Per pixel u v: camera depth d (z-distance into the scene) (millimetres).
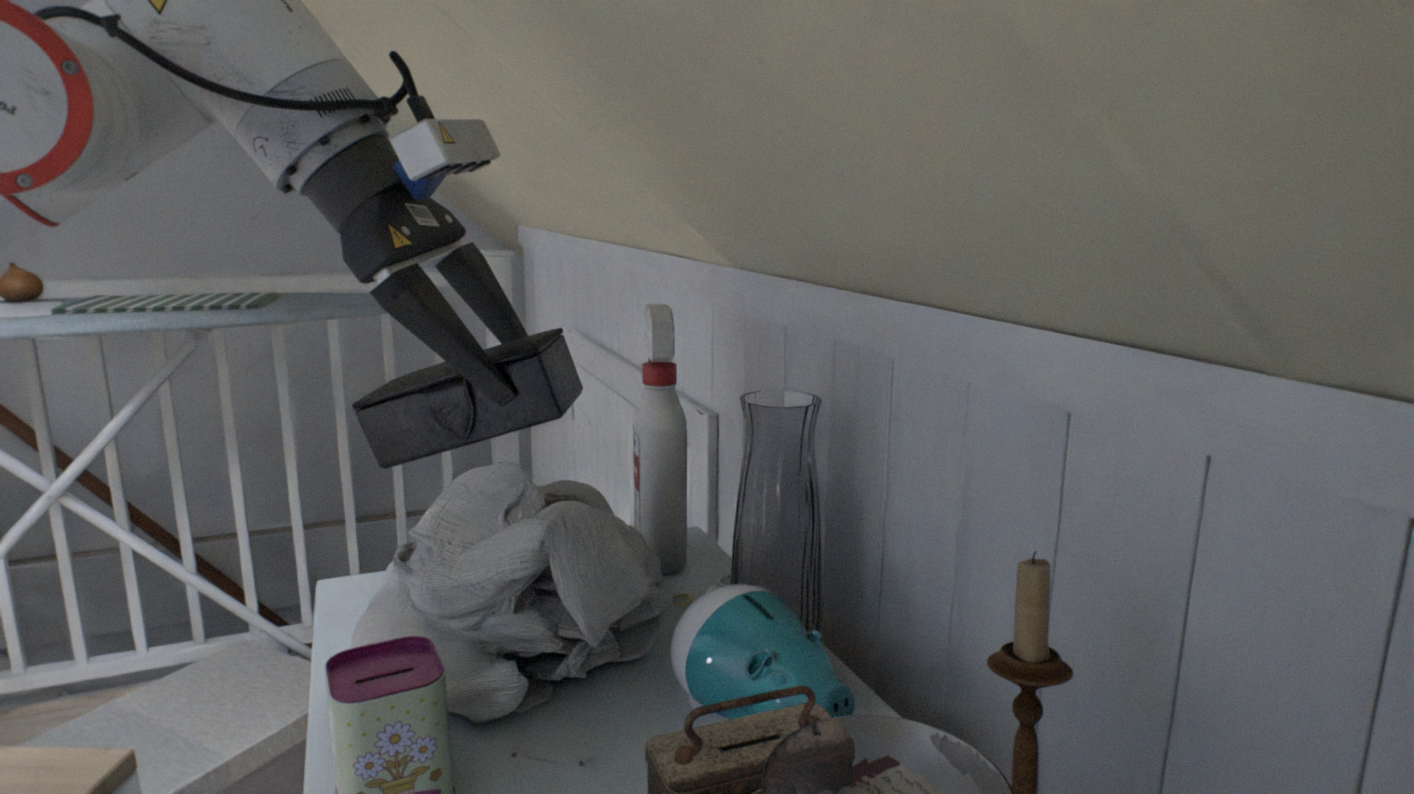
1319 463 371
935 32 328
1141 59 271
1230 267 339
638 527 868
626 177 880
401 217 501
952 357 593
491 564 590
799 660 569
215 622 2891
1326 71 231
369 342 2931
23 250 2526
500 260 2046
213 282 1838
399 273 474
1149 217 344
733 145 586
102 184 466
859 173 491
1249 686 425
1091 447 505
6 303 1629
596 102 709
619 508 1410
